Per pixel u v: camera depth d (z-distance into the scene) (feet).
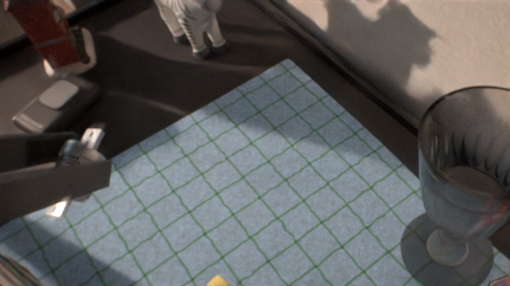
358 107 1.595
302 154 1.491
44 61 1.804
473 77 1.299
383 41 1.532
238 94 1.644
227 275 1.287
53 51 1.675
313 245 1.319
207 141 1.540
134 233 1.373
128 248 1.349
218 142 1.535
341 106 1.588
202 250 1.331
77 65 1.734
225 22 1.867
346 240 1.322
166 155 1.519
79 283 1.300
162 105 1.650
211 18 1.662
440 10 1.256
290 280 1.269
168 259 1.323
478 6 1.149
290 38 1.797
